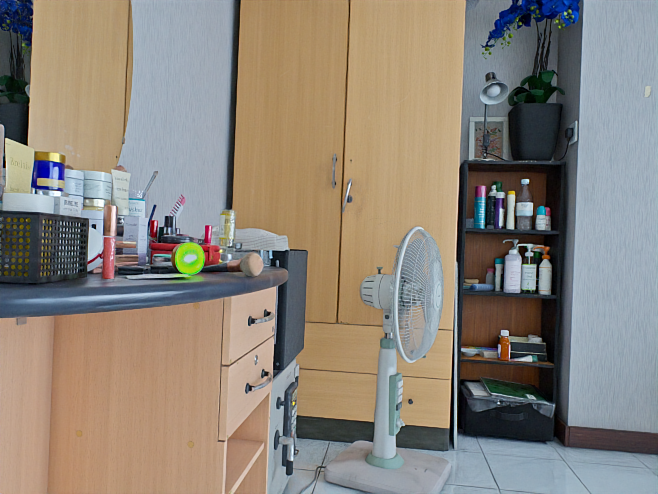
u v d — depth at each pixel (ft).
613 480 5.766
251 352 3.583
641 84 6.688
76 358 3.236
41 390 3.168
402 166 6.472
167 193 5.130
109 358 3.205
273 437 4.506
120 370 3.194
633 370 6.667
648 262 6.655
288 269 4.584
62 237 2.000
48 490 3.254
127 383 3.187
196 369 3.125
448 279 6.379
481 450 6.497
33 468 3.123
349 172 6.565
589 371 6.742
